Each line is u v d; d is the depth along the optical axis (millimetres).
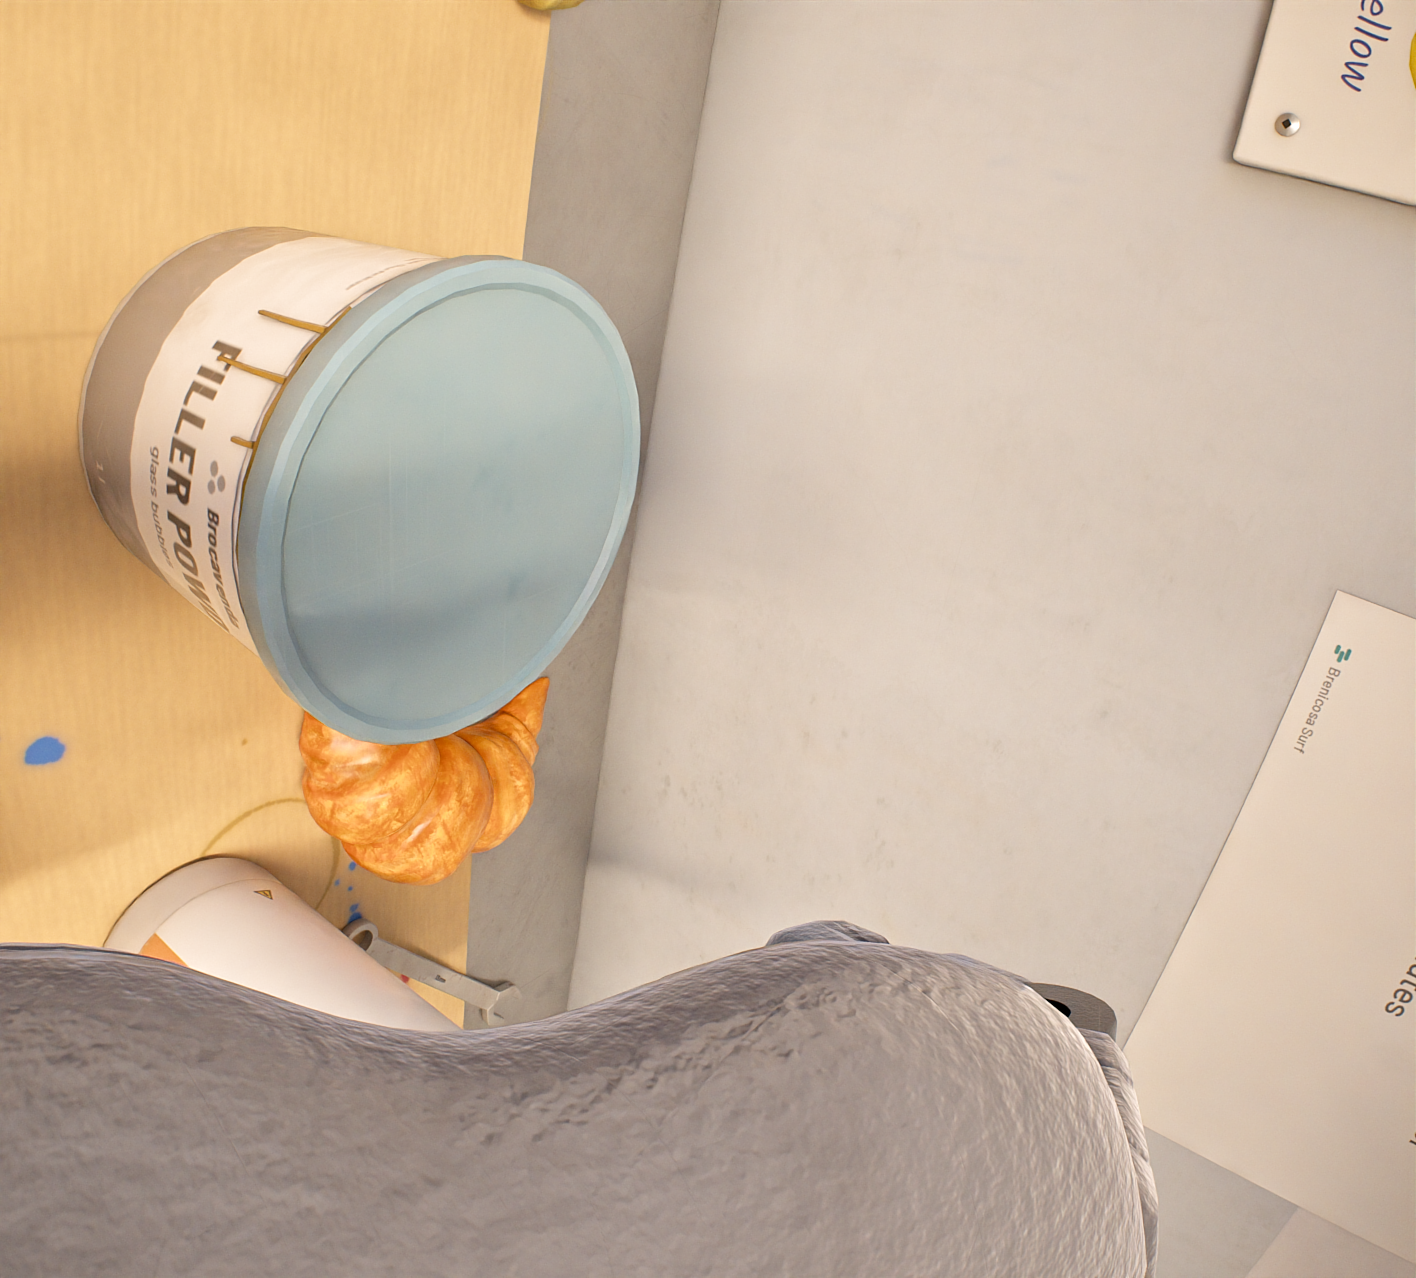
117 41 234
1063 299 376
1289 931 385
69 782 302
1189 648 382
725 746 522
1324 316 328
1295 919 382
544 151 372
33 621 275
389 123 312
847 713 476
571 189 391
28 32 216
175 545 244
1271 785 376
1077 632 406
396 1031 51
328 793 363
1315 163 310
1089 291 370
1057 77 355
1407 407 320
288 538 218
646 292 452
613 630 532
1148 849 411
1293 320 334
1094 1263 56
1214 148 333
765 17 411
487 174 353
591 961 626
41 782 293
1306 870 376
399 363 226
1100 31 342
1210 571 371
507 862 529
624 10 375
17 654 274
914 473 428
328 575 231
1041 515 402
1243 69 321
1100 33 343
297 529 219
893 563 444
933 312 406
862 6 387
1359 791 358
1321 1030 386
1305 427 340
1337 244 320
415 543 250
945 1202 51
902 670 455
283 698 365
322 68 285
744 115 428
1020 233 378
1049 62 355
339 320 221
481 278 234
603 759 573
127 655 305
